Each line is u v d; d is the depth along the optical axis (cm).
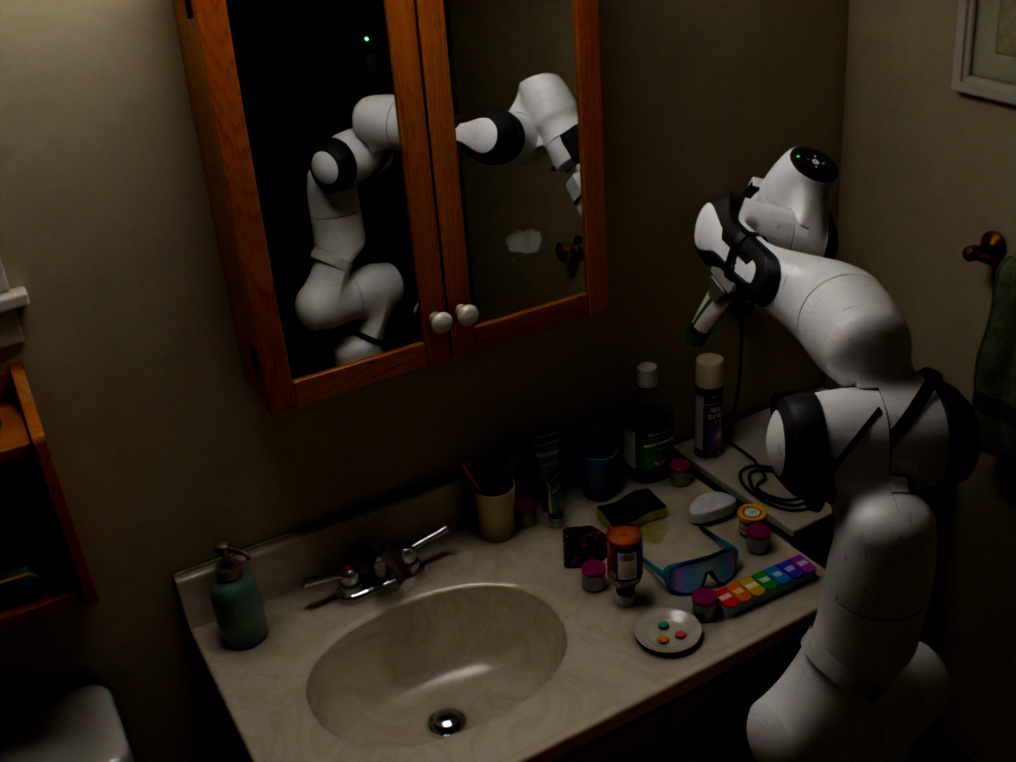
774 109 192.7
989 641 208.3
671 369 204.5
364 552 180.2
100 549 156.8
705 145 187.5
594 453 194.4
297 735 145.8
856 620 103.0
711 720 160.7
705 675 153.5
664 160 184.0
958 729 223.4
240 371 157.8
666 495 192.8
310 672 158.1
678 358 204.4
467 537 185.2
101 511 154.6
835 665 106.5
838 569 103.1
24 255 135.0
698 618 161.5
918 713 113.2
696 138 185.8
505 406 186.8
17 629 154.4
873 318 104.3
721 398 200.8
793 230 133.3
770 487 196.3
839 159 206.6
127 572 160.6
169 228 143.9
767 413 220.4
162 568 163.6
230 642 161.5
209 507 163.9
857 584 101.2
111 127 134.6
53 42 126.8
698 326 170.0
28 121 128.9
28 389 136.6
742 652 156.2
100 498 153.7
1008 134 170.9
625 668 154.0
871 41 190.6
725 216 131.2
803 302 113.6
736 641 157.4
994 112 172.0
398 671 171.8
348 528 176.5
